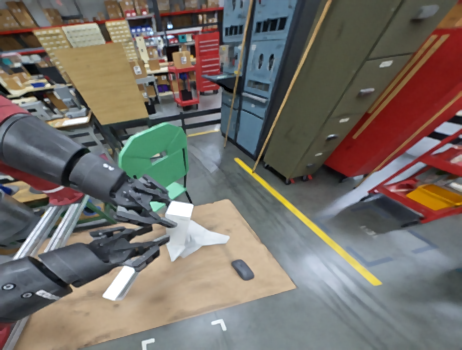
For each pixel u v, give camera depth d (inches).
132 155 19.43
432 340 34.66
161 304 19.02
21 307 5.33
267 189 71.92
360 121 54.91
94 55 49.39
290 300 42.03
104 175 7.22
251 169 83.41
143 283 20.89
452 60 35.67
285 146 62.36
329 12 35.54
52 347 17.13
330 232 54.49
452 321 36.46
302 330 37.69
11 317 5.25
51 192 28.31
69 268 6.32
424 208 46.70
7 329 16.84
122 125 103.34
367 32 31.52
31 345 17.41
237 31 61.86
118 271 22.31
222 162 90.44
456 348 33.54
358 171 62.27
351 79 36.51
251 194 70.63
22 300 5.28
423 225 53.26
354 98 40.54
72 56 48.50
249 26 56.35
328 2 34.28
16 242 34.35
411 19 28.89
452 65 35.90
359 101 41.69
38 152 5.84
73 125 61.32
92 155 7.04
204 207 29.25
